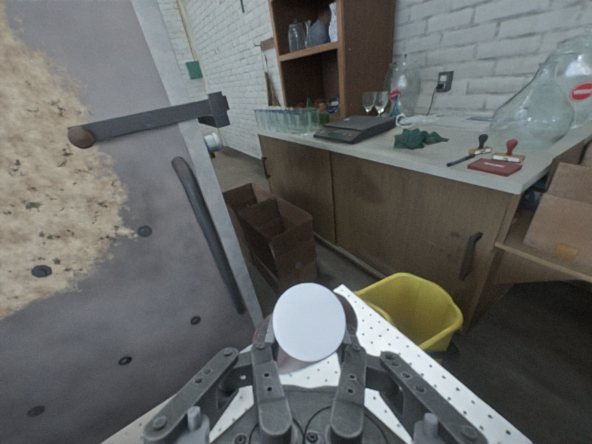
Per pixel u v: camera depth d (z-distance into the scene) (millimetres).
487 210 907
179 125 547
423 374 471
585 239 765
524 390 1068
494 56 1334
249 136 4510
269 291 1769
